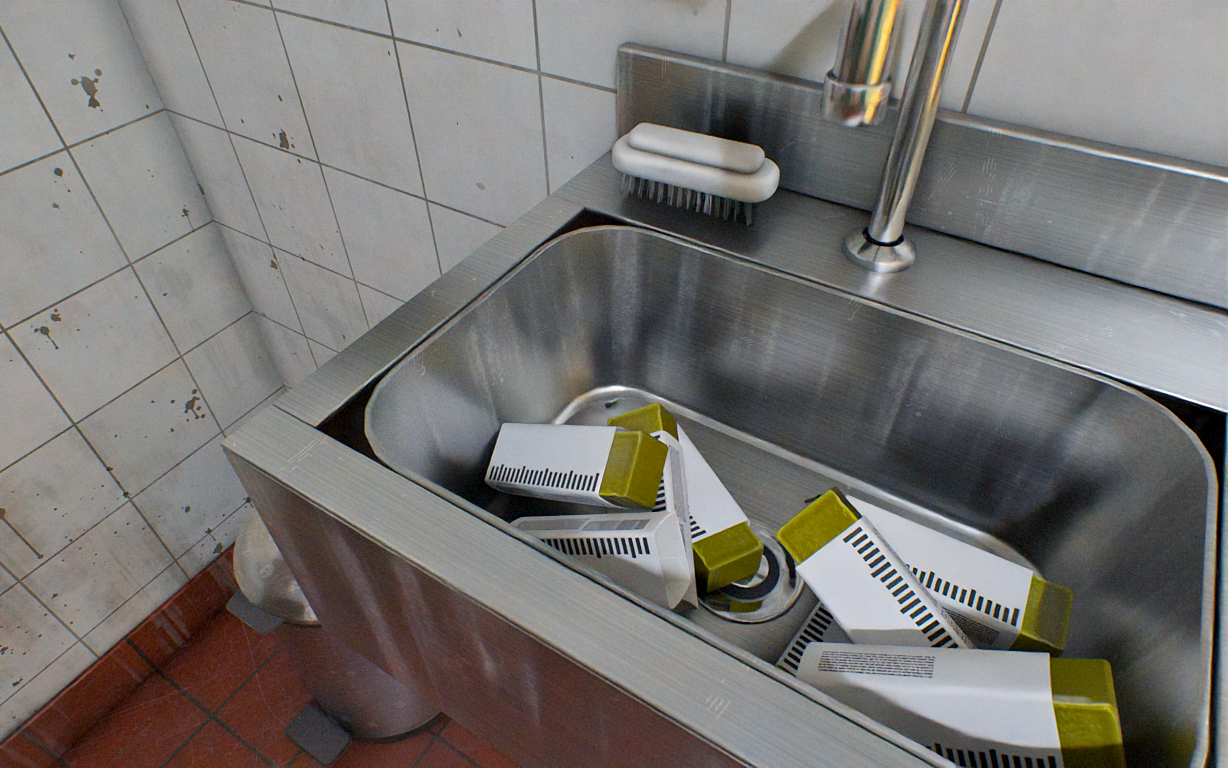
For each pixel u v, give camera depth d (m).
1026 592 0.358
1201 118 0.369
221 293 1.046
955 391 0.409
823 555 0.352
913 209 0.459
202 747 1.090
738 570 0.415
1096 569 0.382
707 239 0.456
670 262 0.467
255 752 1.084
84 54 0.800
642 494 0.387
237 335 1.094
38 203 0.813
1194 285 0.401
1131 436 0.364
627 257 0.479
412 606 0.328
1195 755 0.238
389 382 0.369
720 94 0.481
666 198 0.492
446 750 1.085
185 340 1.024
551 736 0.333
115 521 1.031
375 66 0.656
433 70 0.622
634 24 0.500
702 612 0.411
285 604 0.849
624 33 0.508
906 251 0.429
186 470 1.102
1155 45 0.361
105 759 1.079
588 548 0.363
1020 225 0.430
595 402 0.530
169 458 1.069
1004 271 0.429
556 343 0.492
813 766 0.235
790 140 0.475
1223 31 0.345
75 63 0.796
